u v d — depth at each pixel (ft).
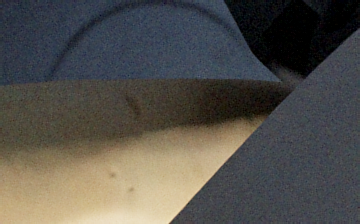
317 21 0.285
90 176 0.354
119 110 0.380
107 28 0.856
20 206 0.341
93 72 0.858
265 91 0.418
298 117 0.169
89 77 0.858
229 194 0.168
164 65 0.880
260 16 0.310
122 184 0.358
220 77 0.901
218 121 0.391
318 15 0.292
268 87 0.423
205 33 0.888
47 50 0.841
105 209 0.352
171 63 0.882
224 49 0.897
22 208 0.341
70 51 0.848
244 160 0.180
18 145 0.352
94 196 0.352
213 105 0.397
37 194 0.345
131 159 0.364
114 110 0.379
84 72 0.855
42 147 0.354
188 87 0.405
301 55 0.295
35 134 0.358
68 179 0.351
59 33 0.842
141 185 0.362
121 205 0.355
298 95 0.183
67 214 0.346
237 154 0.190
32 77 0.840
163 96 0.395
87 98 0.382
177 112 0.388
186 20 0.880
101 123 0.371
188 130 0.383
